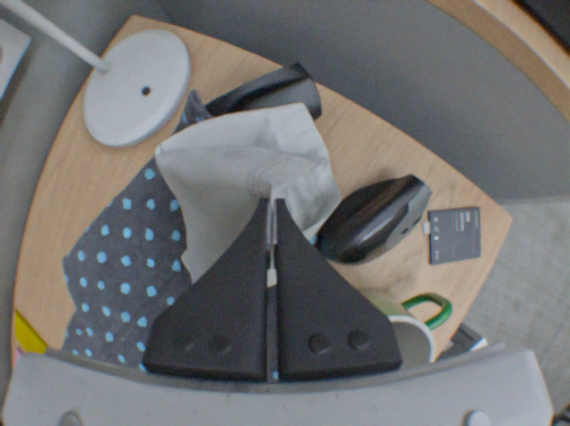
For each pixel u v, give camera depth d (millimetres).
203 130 205
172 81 264
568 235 928
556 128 148
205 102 283
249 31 321
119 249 277
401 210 208
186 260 267
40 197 299
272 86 218
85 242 267
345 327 56
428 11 148
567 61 105
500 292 959
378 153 272
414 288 269
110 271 264
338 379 51
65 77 260
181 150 199
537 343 934
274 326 269
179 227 275
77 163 294
